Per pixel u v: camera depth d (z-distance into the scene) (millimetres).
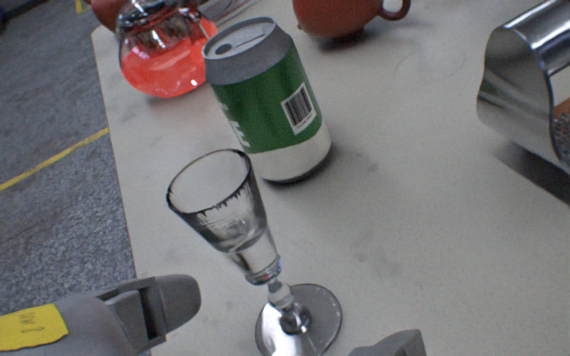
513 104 261
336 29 497
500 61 257
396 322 263
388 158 365
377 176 355
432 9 517
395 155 365
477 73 404
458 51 439
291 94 334
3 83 3871
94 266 1665
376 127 399
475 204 303
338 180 367
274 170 366
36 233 1967
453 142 352
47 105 3090
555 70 240
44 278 1718
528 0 461
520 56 240
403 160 357
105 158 2243
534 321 237
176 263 363
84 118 2701
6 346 97
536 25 233
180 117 543
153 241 393
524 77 245
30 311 122
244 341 289
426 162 347
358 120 415
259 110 331
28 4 5955
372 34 525
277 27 329
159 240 391
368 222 324
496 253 272
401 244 301
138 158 507
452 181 325
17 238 1992
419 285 275
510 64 250
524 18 238
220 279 334
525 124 258
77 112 2808
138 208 437
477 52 427
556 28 231
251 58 314
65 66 3597
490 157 328
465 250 281
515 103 259
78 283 1627
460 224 296
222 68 320
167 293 198
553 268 254
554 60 234
